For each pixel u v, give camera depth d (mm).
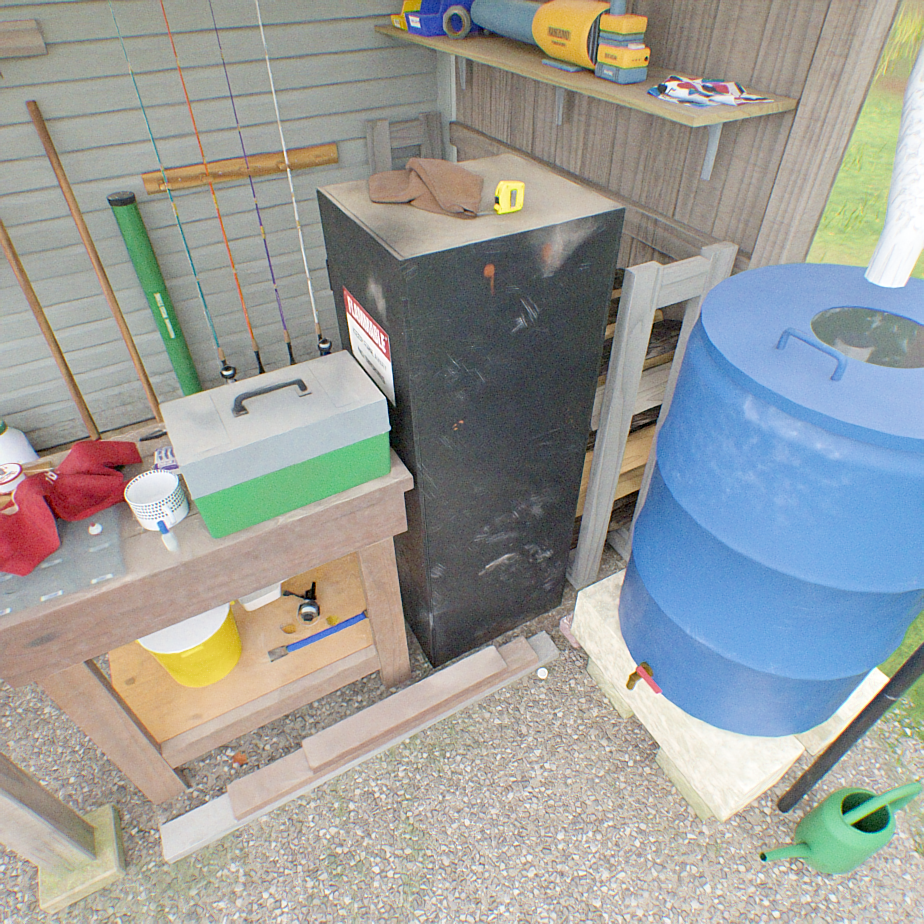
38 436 2610
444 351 1215
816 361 938
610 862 1556
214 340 2748
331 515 1326
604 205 1231
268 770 1663
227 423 1190
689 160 1653
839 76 1193
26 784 1318
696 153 1626
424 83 2525
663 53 1613
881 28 1149
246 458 1159
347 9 2240
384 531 1456
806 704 1254
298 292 2797
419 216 1201
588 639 1738
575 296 1299
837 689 1228
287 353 2953
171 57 2076
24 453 2402
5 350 2356
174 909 1493
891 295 1095
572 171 2086
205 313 2648
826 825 1442
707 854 1566
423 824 1628
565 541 1890
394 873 1545
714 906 1483
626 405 1666
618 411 1664
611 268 1302
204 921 1474
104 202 2229
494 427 1420
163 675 1719
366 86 2431
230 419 1200
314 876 1542
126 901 1503
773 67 1370
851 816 1404
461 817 1639
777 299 1088
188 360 2628
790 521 955
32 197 2121
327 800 1675
